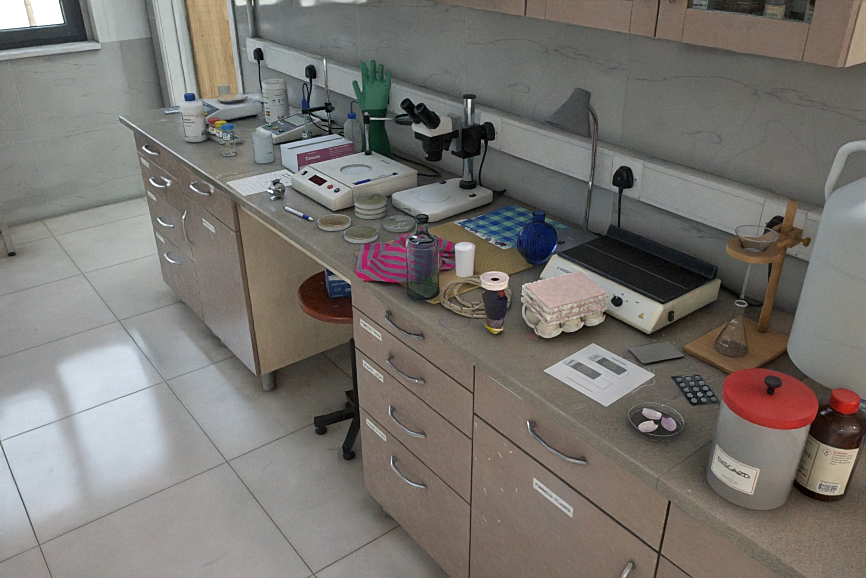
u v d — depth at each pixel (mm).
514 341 1512
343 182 2169
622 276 1619
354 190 2139
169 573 2113
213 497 2377
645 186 1756
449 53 2258
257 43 3186
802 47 1107
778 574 1026
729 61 1544
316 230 2017
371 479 2199
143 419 2733
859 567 1003
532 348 1489
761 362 1418
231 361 3067
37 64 4104
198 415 2751
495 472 1629
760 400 1051
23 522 2289
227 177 2398
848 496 1120
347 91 2711
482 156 2279
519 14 1545
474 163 2321
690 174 1654
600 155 1838
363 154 2399
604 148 1826
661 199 1730
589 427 1268
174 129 2891
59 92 4224
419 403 1815
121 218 4427
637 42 1709
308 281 2443
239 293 2659
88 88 4309
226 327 2909
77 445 2607
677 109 1678
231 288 2715
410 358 1784
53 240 4154
